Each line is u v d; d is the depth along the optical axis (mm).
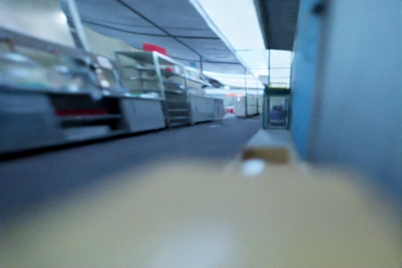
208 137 1389
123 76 1554
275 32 2049
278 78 5368
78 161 735
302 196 160
